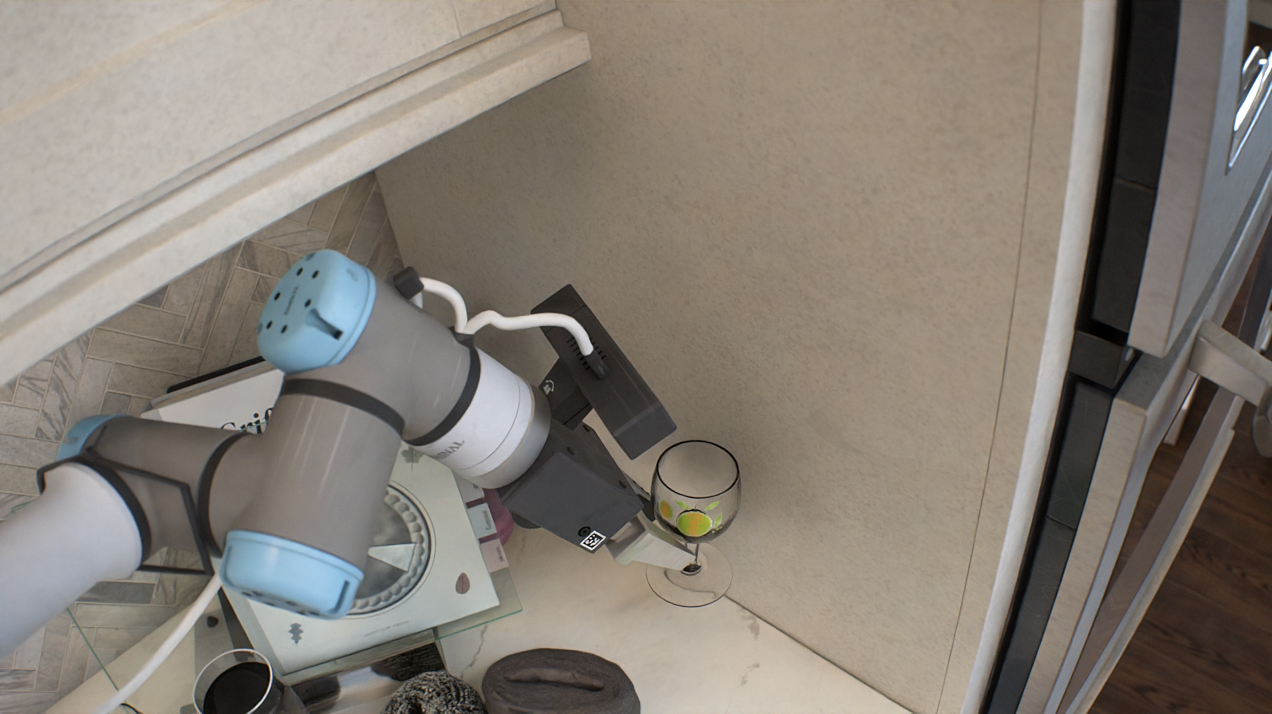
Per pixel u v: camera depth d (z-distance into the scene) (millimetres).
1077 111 332
